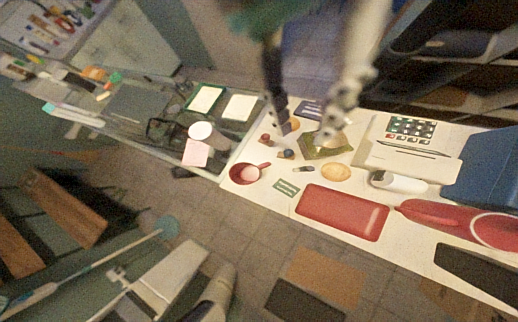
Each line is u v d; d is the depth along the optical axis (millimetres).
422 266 239
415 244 248
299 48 1504
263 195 331
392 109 1113
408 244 250
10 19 973
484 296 215
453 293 714
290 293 979
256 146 367
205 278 1117
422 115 1067
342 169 274
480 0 582
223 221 1225
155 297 683
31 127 1297
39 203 1216
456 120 985
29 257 811
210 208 1284
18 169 1362
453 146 270
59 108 422
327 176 289
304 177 320
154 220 1389
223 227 1212
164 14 1193
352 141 315
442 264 224
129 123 504
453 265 213
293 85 1406
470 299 660
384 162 244
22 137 1283
